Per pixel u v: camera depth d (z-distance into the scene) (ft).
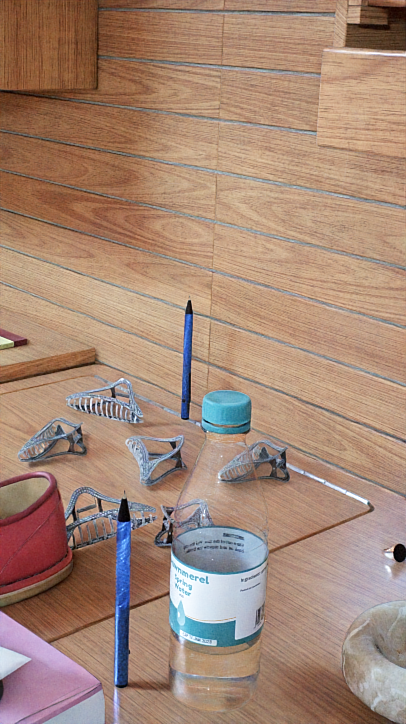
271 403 3.808
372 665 2.246
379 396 3.405
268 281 3.709
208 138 3.819
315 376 3.612
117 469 3.517
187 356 3.878
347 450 3.557
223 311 3.923
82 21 4.133
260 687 2.386
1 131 4.928
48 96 4.598
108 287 4.468
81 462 3.561
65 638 2.544
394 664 2.239
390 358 3.341
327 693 2.374
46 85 4.101
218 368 4.020
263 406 3.844
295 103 3.462
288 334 3.678
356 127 2.378
